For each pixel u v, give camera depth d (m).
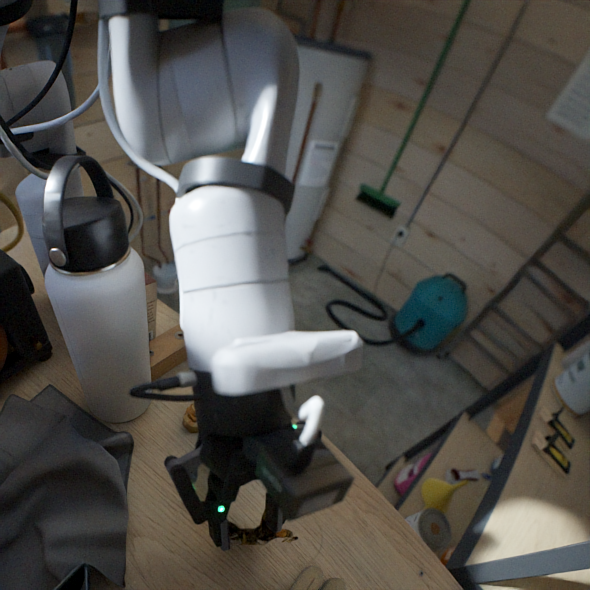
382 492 1.175
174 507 0.365
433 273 1.357
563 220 0.683
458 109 0.702
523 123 0.561
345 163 1.279
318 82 0.801
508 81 0.490
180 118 0.108
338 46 0.650
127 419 0.397
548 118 0.481
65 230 0.177
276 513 0.280
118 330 0.260
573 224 0.660
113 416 0.387
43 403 0.417
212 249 0.142
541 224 0.767
